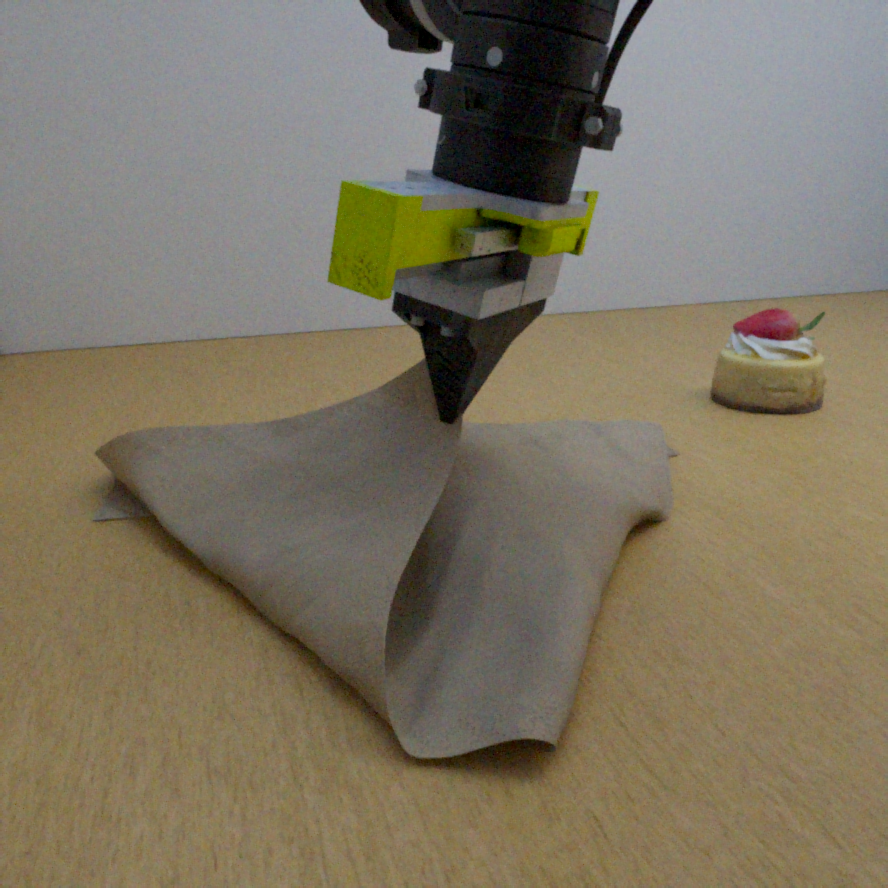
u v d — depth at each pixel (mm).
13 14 730
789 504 419
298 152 838
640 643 298
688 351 772
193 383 685
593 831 214
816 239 1064
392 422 371
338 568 292
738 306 1016
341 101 836
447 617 291
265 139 825
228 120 809
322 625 278
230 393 652
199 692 275
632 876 200
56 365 761
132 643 304
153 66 775
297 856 208
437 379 346
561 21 271
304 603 289
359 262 251
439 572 309
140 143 791
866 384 645
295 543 323
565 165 298
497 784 231
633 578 346
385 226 243
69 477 475
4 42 734
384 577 272
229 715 263
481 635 276
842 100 1013
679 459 486
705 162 981
